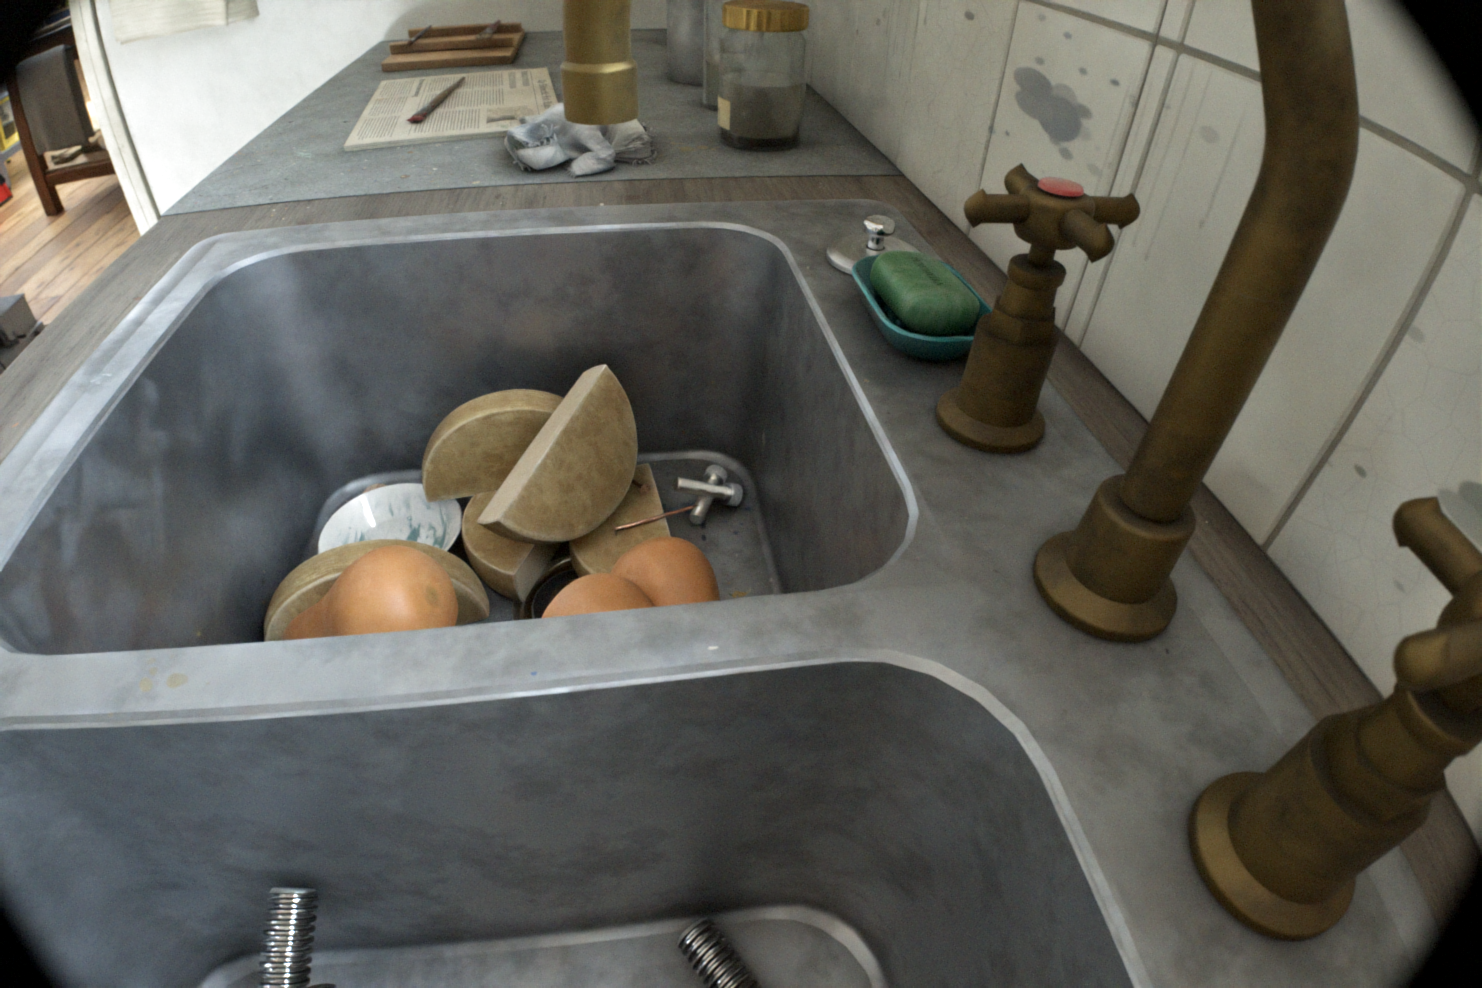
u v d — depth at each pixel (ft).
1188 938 0.538
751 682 0.753
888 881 0.978
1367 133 0.661
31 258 8.705
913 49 1.773
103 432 1.031
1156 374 1.053
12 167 12.578
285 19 3.378
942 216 1.710
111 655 0.707
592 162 1.836
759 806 0.922
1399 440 0.678
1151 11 0.950
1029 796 0.680
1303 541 0.815
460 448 1.633
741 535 1.764
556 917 1.055
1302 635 0.784
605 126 1.951
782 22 1.814
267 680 0.698
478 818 0.844
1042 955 0.651
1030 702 0.709
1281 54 0.445
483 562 1.552
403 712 0.701
